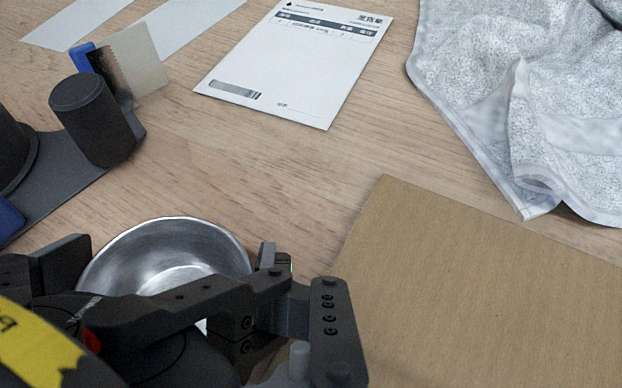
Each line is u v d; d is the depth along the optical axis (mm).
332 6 320
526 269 164
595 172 200
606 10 231
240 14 321
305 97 251
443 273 165
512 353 143
